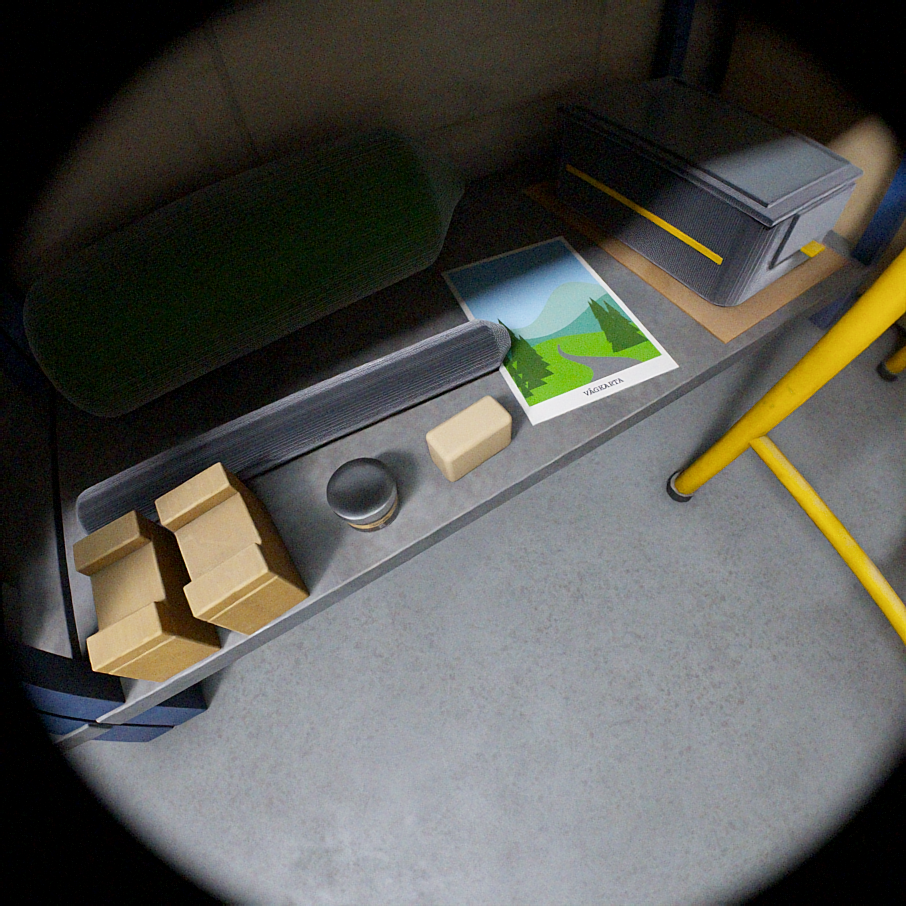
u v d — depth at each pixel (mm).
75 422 444
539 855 344
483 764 383
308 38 404
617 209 520
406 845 351
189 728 399
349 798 370
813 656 412
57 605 343
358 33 424
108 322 335
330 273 415
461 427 367
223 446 361
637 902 319
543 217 584
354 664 430
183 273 351
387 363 396
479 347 410
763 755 372
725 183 404
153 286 344
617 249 540
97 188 395
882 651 407
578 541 484
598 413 423
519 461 400
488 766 382
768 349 613
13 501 397
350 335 486
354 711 408
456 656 431
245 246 366
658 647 427
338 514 338
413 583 468
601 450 540
